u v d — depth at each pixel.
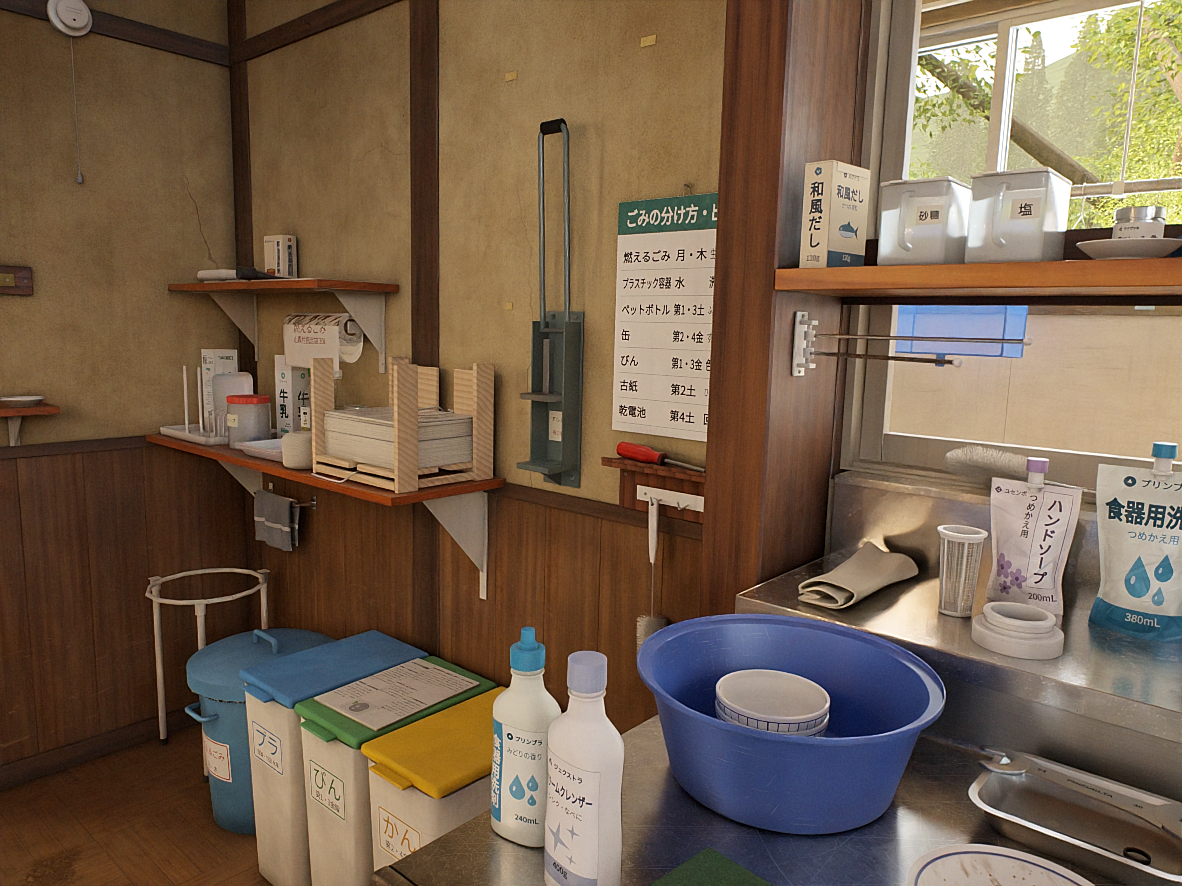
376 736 1.641
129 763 2.453
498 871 0.721
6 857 2.017
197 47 2.460
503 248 1.830
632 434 1.638
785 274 1.146
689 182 1.497
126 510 2.465
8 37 2.120
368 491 1.710
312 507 2.461
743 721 0.855
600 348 1.672
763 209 1.163
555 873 0.683
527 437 1.835
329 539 2.420
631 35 1.551
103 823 2.161
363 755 1.630
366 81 2.101
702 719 0.761
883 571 1.164
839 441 1.377
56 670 2.371
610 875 0.666
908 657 0.923
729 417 1.231
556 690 1.848
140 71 2.359
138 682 2.547
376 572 2.275
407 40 1.980
